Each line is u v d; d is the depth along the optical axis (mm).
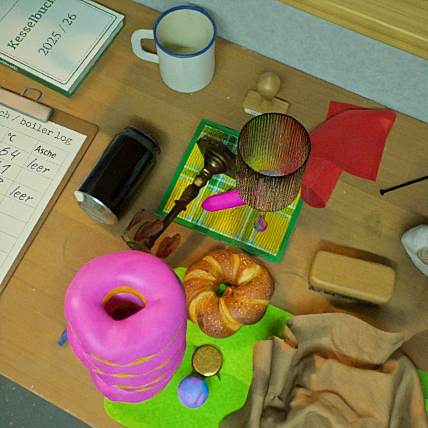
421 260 746
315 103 871
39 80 880
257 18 851
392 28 449
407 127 854
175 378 722
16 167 831
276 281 770
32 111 855
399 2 456
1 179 824
